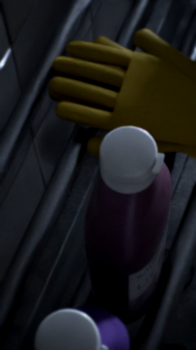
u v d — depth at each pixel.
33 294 1.133
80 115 0.711
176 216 1.366
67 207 1.197
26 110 0.747
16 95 0.813
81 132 0.732
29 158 0.941
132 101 0.711
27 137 0.902
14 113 0.746
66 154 0.722
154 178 0.461
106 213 0.467
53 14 0.844
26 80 0.829
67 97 0.737
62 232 1.177
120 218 0.464
